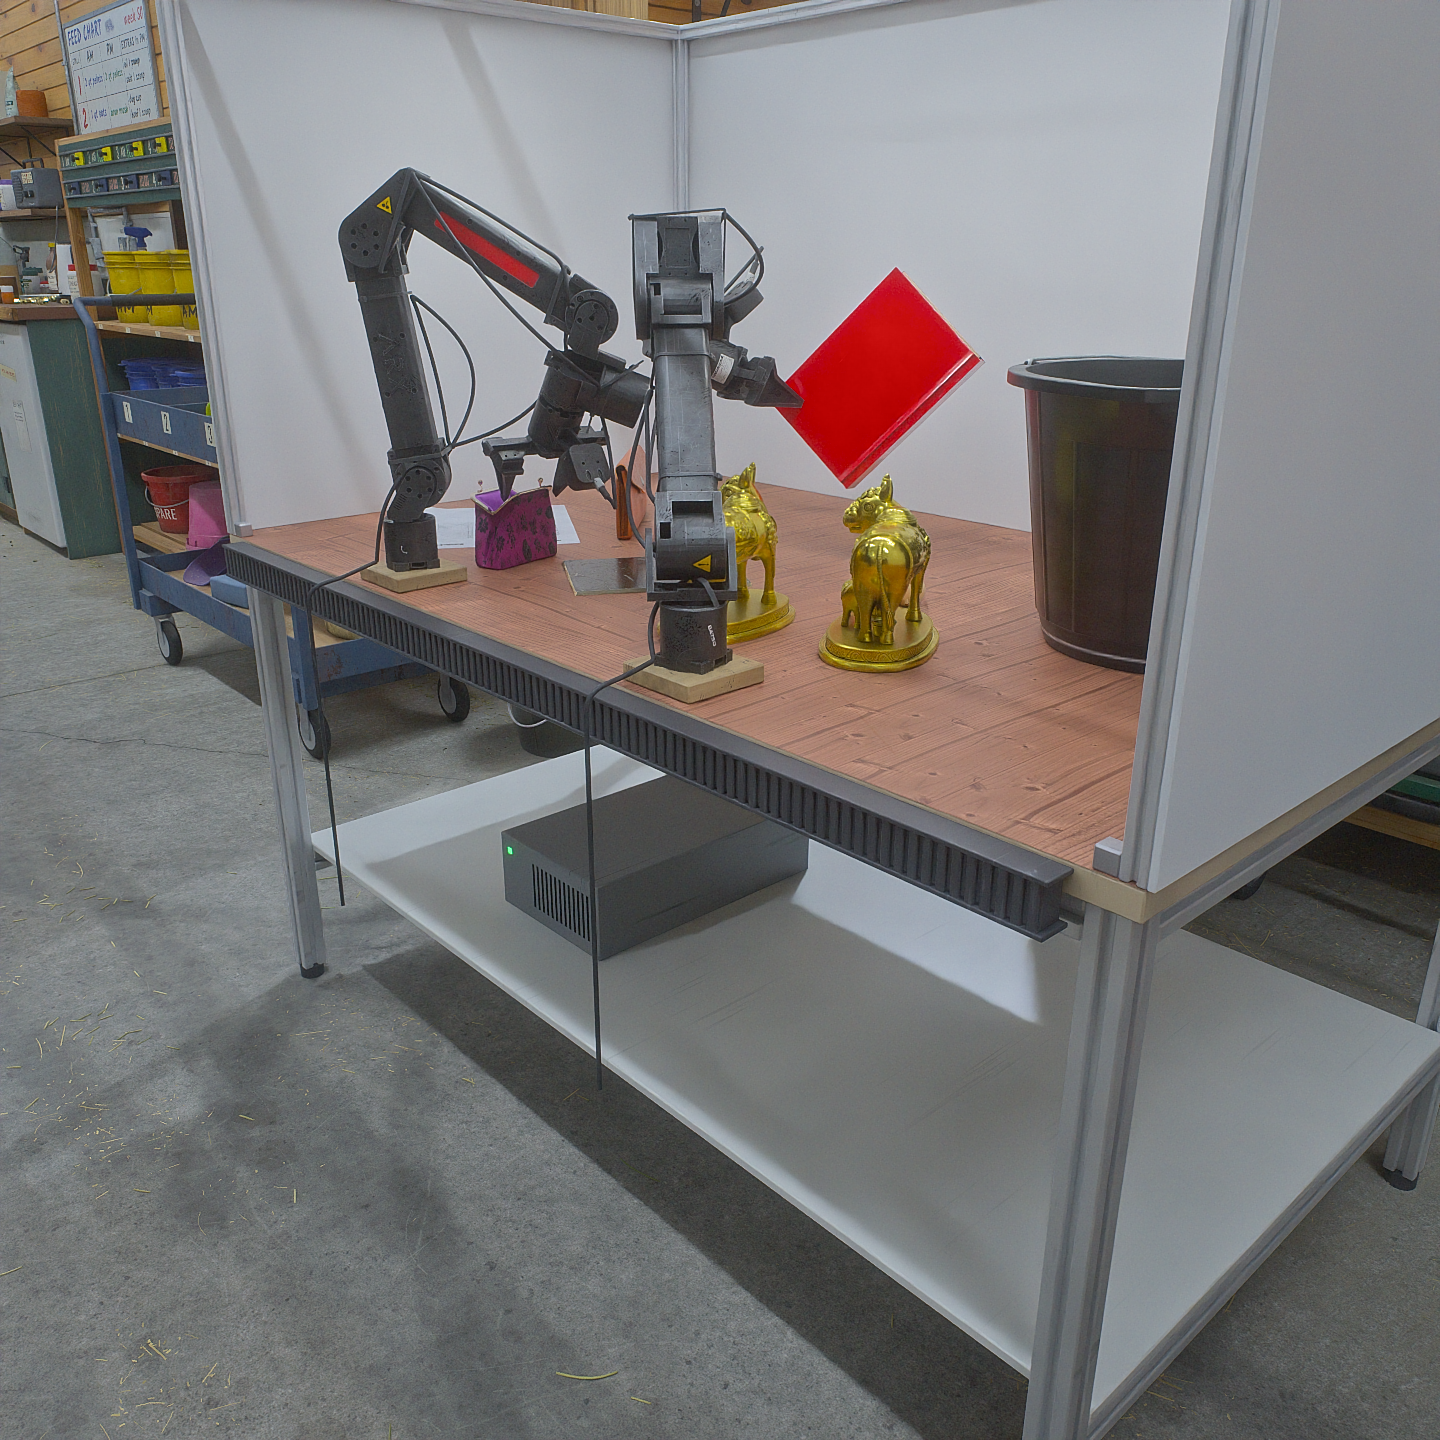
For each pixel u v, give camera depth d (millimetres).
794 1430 1227
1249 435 697
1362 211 719
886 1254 1136
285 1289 1394
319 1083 1739
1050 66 1586
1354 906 2213
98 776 2756
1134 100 1517
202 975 1998
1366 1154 1604
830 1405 1254
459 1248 1451
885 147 1800
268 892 2257
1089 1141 870
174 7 1526
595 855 1648
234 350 1700
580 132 1968
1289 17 611
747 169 2006
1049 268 1653
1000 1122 1309
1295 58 625
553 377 1420
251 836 2474
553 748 2838
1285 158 644
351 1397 1262
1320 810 975
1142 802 768
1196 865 803
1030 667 1194
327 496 1843
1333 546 817
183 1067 1773
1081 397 1097
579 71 1939
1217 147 640
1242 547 728
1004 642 1271
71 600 4147
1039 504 1202
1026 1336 1051
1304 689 847
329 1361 1303
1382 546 875
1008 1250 1141
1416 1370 1294
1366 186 714
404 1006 1917
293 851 1907
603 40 1953
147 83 4525
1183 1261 1129
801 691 1128
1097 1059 858
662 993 1536
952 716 1068
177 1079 1747
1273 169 639
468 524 1816
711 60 2008
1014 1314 1072
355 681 2844
